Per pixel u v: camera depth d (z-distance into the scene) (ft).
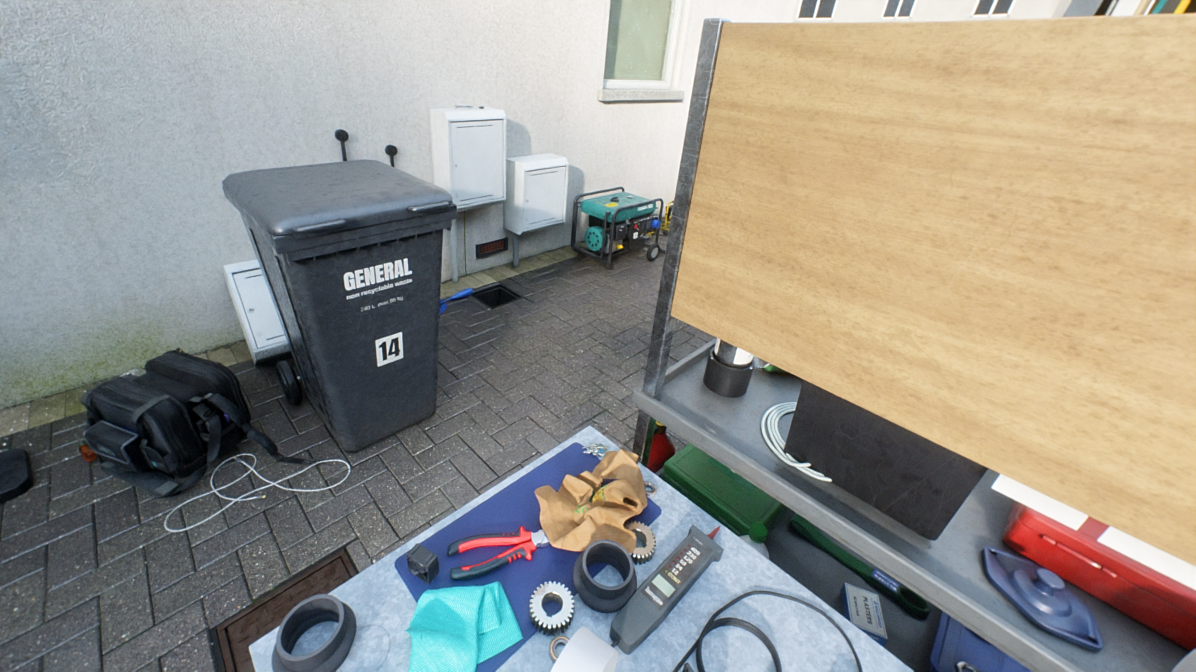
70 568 4.652
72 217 6.216
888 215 1.806
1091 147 1.399
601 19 11.024
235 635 4.202
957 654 2.890
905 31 1.621
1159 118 1.304
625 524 2.388
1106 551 2.036
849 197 1.886
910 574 2.080
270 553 4.858
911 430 1.959
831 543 3.480
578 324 9.398
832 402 2.317
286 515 5.252
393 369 5.900
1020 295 1.597
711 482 3.582
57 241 6.209
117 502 5.297
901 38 1.633
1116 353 1.481
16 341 6.313
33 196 5.923
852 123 1.807
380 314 5.416
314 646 1.897
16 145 5.692
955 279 1.711
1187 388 1.404
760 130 2.067
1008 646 1.888
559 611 2.069
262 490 5.523
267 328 7.156
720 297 2.455
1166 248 1.357
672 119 14.325
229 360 7.673
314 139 7.803
